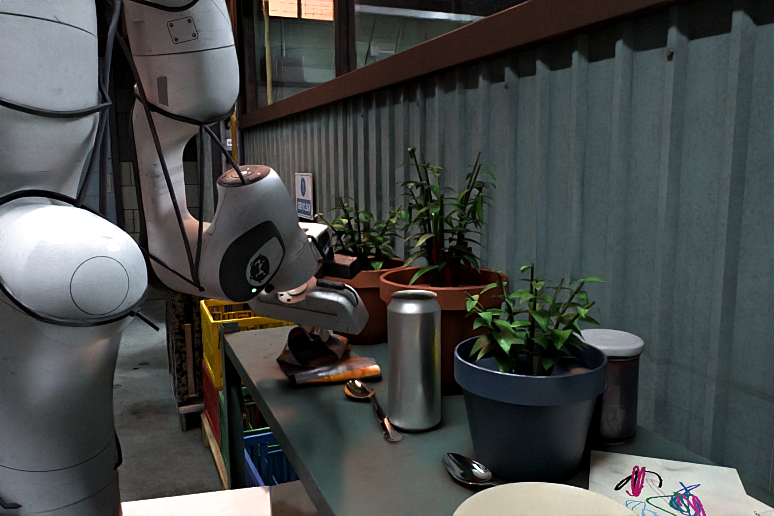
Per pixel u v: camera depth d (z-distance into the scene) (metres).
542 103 1.024
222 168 4.722
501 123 1.151
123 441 2.689
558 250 1.026
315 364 0.998
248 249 0.755
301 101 2.255
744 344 0.726
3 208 0.505
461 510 0.491
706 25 0.743
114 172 5.204
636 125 0.854
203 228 0.784
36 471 0.503
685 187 0.787
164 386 3.353
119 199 5.247
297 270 0.866
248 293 0.772
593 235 0.947
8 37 0.461
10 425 0.491
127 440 2.698
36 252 0.430
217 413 2.353
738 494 0.620
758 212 0.699
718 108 0.736
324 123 2.084
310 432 0.776
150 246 0.795
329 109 2.063
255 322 2.313
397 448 0.730
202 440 2.691
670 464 0.684
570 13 0.916
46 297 0.430
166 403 3.113
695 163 0.771
